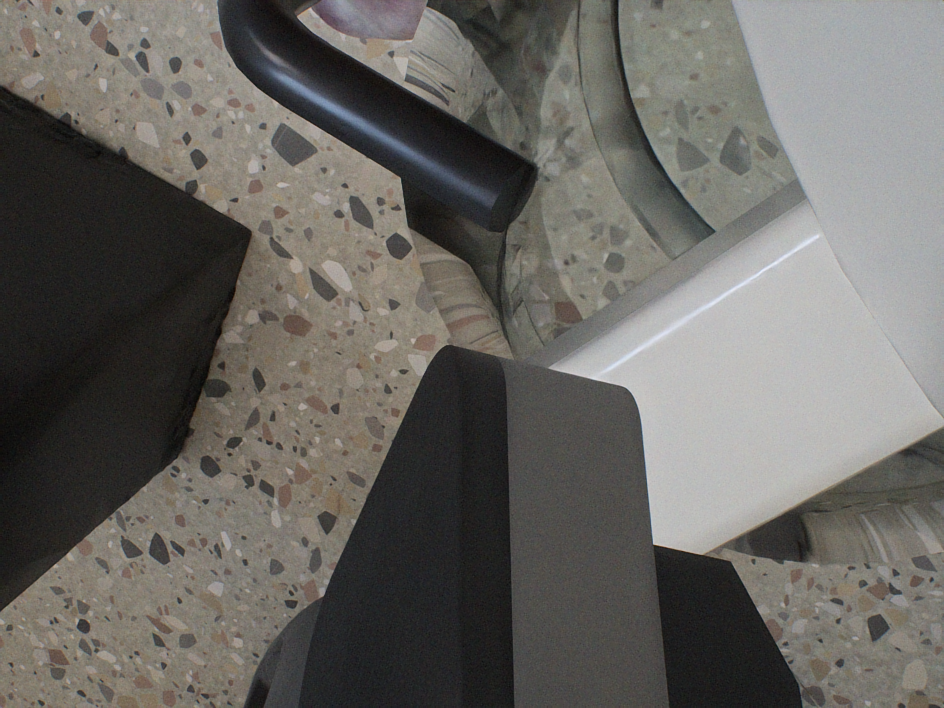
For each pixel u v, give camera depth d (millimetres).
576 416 64
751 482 241
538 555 59
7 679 781
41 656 765
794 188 242
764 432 237
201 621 717
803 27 159
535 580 58
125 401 597
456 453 62
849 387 229
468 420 62
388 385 630
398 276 609
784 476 238
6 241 573
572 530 60
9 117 630
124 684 751
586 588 58
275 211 619
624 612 58
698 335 235
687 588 66
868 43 149
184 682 735
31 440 540
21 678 776
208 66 605
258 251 629
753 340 232
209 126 615
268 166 612
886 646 591
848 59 153
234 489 680
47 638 759
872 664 596
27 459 545
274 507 676
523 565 58
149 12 606
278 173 612
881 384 227
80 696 765
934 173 149
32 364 530
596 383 66
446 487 62
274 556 686
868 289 174
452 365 65
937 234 154
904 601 581
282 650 675
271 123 604
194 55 606
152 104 621
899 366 225
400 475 69
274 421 658
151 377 608
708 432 240
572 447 63
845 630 595
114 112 629
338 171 601
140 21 609
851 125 158
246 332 646
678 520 248
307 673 78
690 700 62
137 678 746
